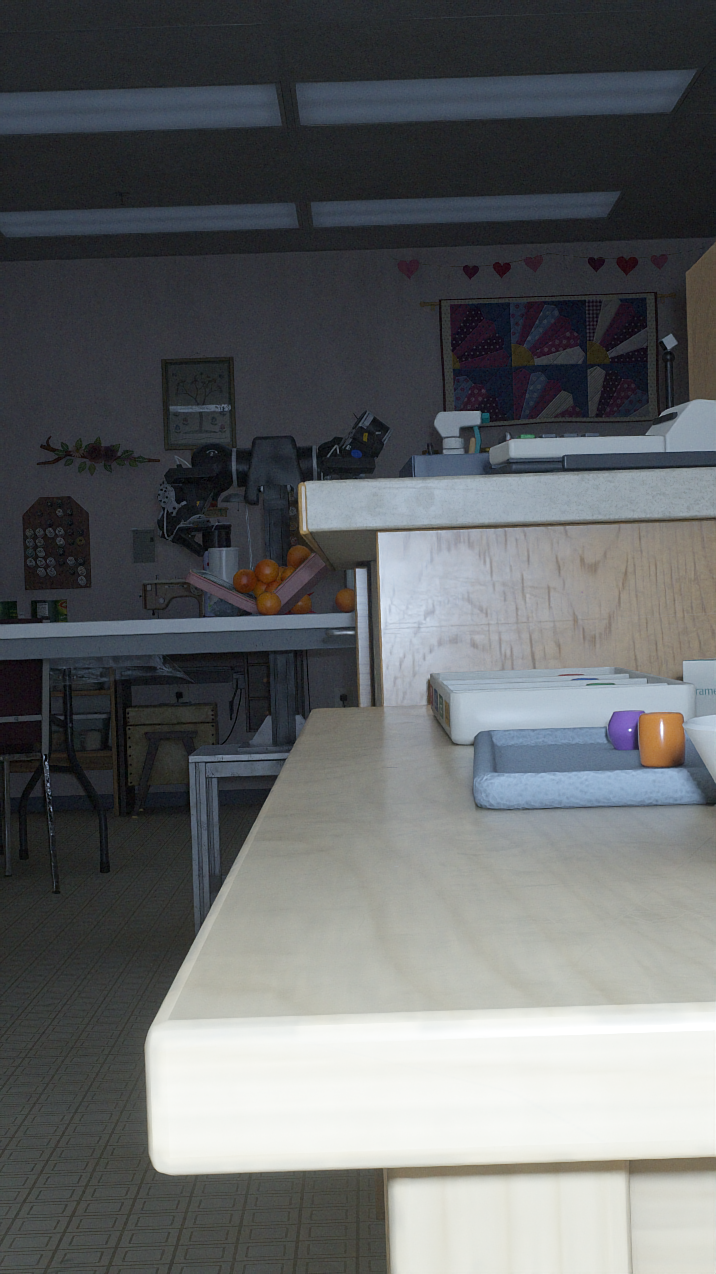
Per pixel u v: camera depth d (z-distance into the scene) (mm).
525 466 1688
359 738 1148
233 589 4503
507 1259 403
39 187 7691
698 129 7115
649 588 1553
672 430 1705
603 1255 403
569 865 562
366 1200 2990
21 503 9241
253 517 9244
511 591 1553
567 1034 362
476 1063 362
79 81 6200
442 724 1178
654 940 434
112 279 9230
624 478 1540
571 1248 403
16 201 7934
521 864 568
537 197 8218
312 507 1540
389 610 1553
